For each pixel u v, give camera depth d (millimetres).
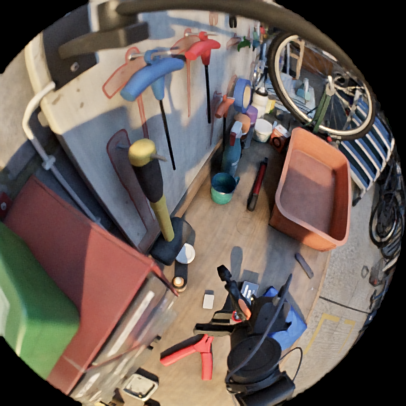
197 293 600
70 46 83
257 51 775
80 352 94
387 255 1098
